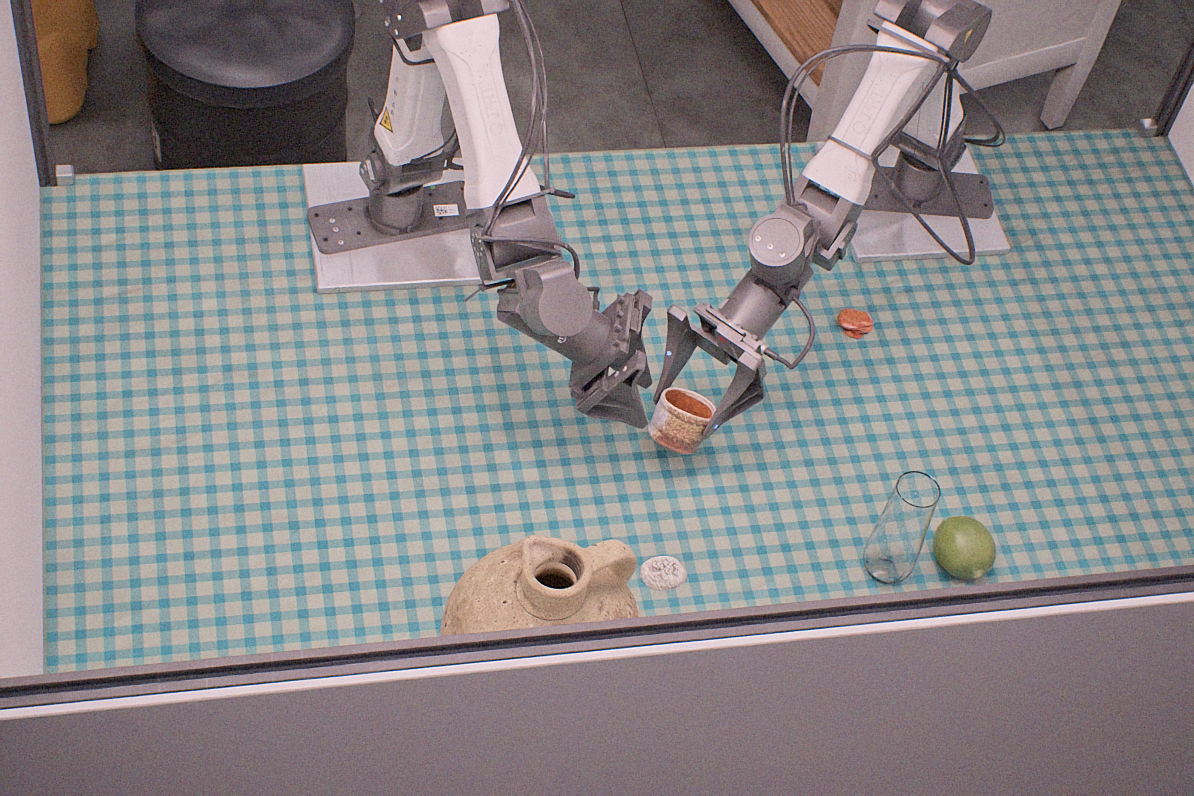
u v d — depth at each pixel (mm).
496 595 1724
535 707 1095
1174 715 1265
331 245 2168
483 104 1835
